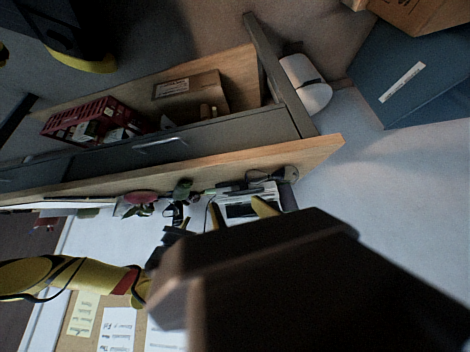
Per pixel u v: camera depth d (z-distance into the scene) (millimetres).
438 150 593
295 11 527
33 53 572
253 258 55
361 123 722
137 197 378
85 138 744
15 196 351
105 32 531
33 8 365
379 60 600
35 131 1031
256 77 630
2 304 779
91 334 599
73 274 303
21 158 1380
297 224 74
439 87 436
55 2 359
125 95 653
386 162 621
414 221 518
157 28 535
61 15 382
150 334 550
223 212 699
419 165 587
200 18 520
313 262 53
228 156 251
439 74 430
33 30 411
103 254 758
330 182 641
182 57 643
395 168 603
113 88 612
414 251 486
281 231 69
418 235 500
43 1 355
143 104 715
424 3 325
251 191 373
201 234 69
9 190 395
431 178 559
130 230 780
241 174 345
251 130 282
